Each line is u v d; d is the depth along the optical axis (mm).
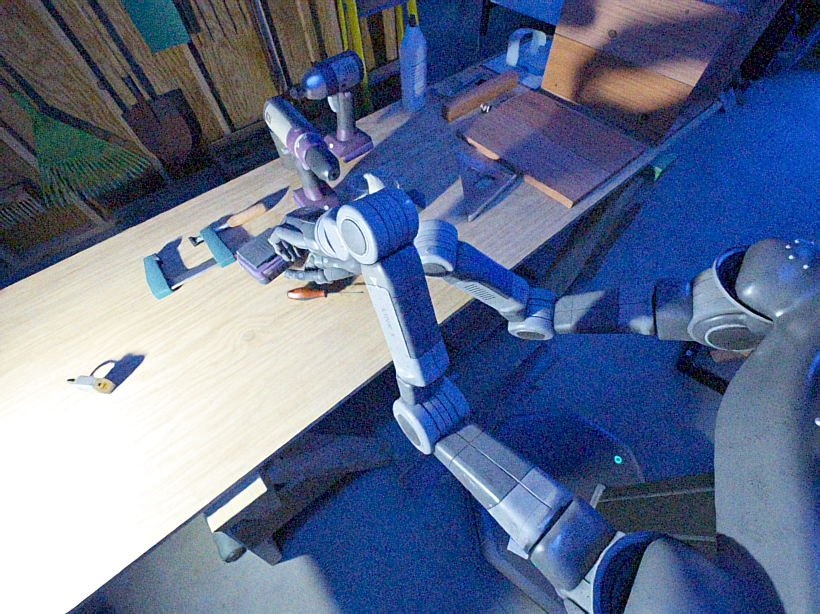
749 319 440
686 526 566
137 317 669
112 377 606
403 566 1085
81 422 566
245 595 1058
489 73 1116
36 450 545
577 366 1412
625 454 1006
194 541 1134
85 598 450
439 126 971
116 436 553
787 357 333
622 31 806
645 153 886
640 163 866
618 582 298
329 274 552
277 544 1124
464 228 767
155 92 1712
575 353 1441
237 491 524
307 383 591
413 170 875
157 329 654
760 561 266
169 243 767
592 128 915
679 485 646
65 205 1771
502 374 1402
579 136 899
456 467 450
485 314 1512
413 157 902
